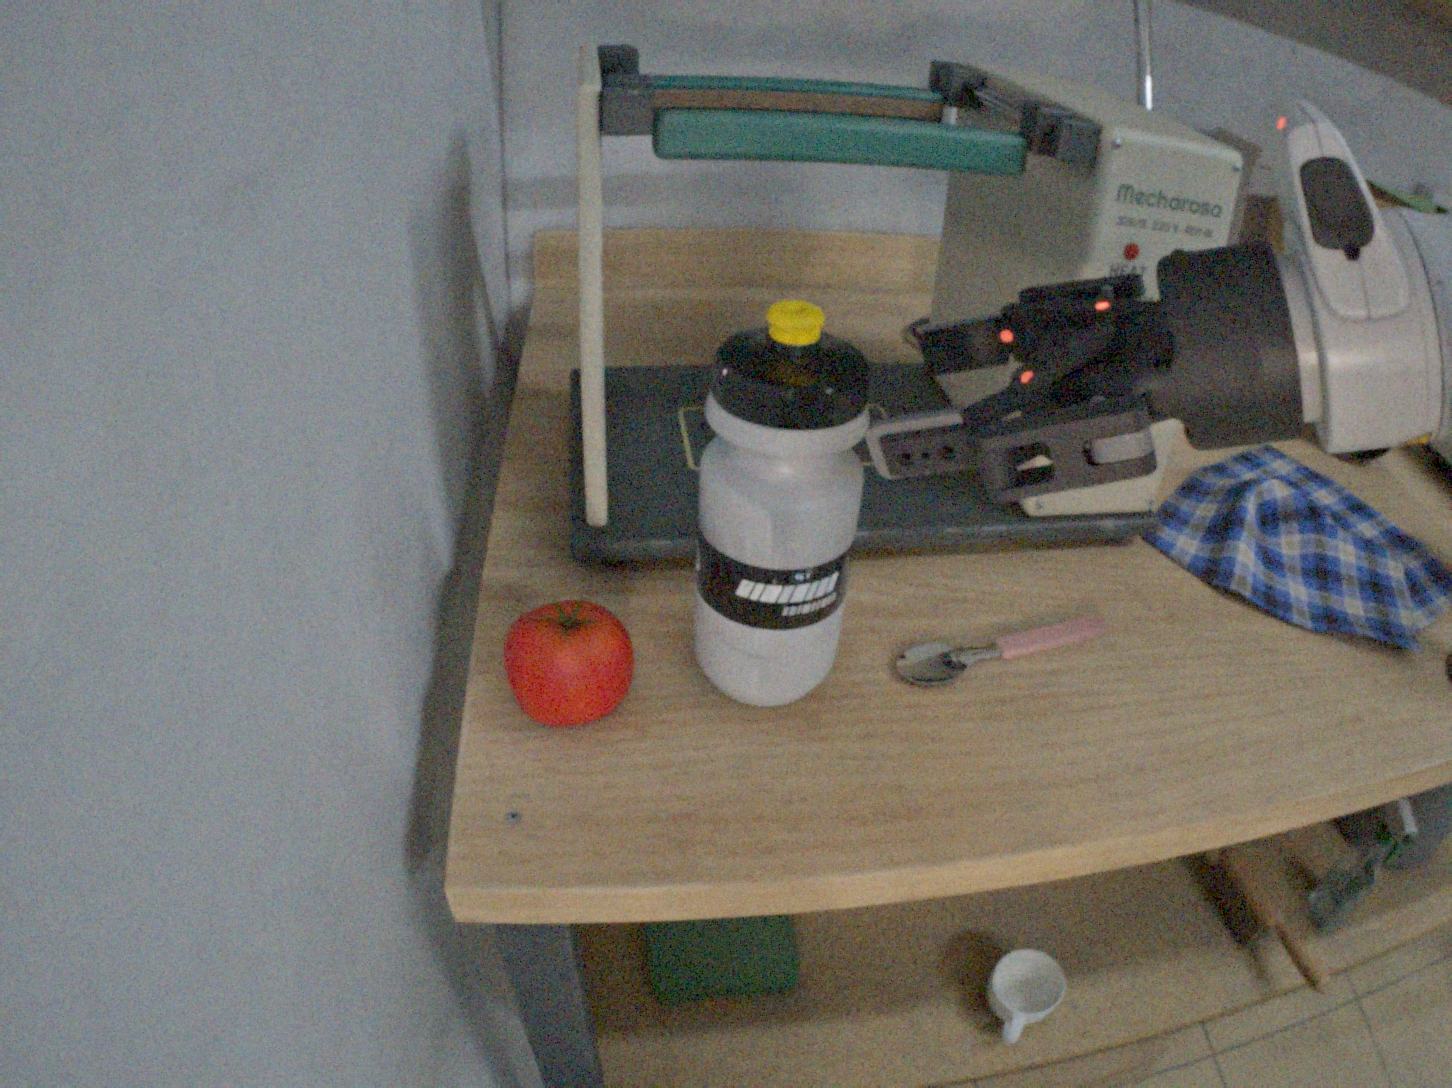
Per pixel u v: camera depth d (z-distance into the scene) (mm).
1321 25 761
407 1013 393
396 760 431
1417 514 654
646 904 391
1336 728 455
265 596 270
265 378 270
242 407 251
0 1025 105
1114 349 308
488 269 785
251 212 247
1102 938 1063
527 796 420
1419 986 1109
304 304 305
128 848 168
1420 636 521
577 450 614
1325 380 257
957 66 555
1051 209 492
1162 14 771
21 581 136
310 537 318
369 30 351
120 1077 140
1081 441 280
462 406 661
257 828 247
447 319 595
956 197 630
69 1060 124
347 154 343
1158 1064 1094
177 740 201
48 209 137
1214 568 566
